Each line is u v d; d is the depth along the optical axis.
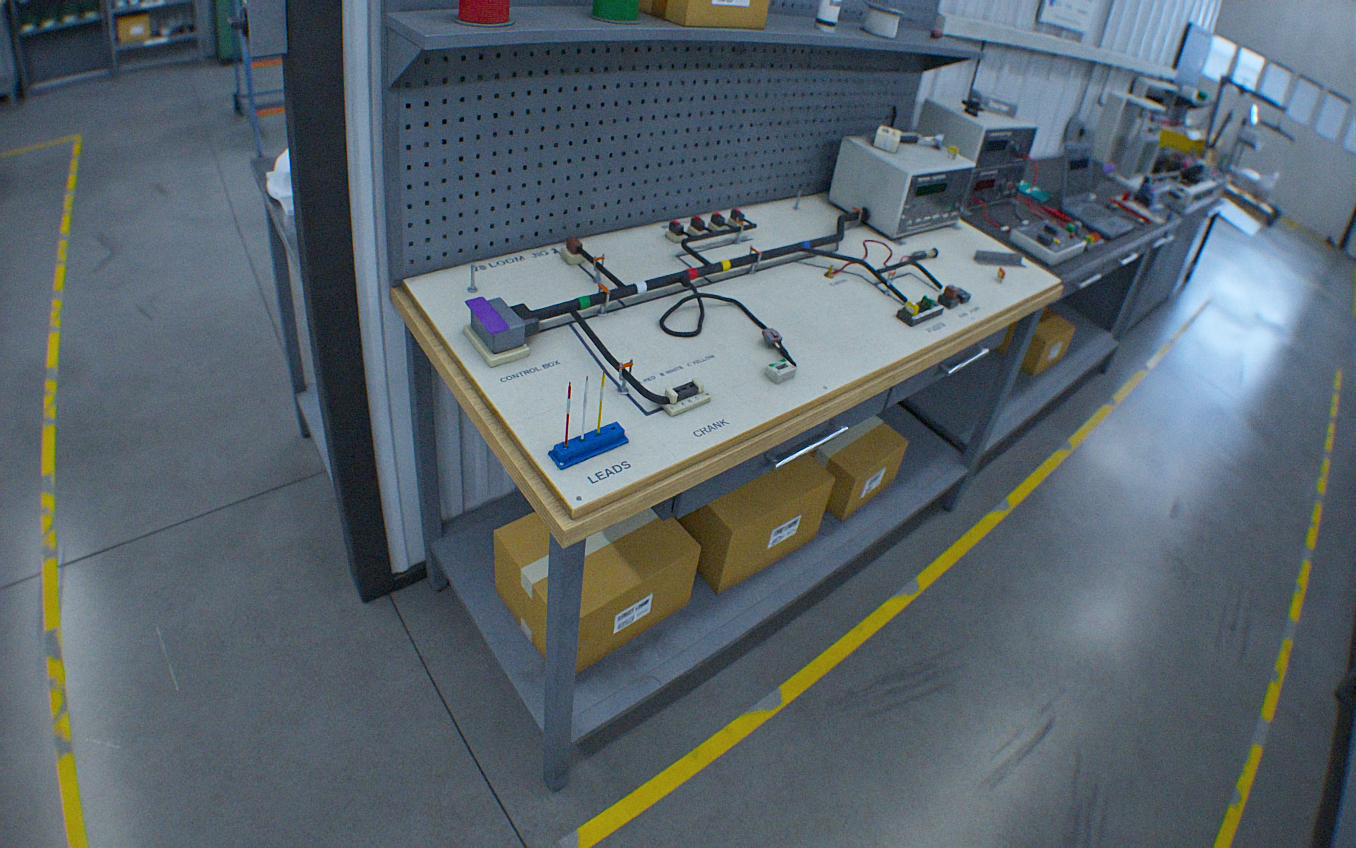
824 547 2.032
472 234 1.493
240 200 3.608
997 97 2.401
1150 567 2.441
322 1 1.081
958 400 2.750
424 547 1.869
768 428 1.264
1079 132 3.341
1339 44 7.782
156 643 1.600
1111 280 3.507
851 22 1.890
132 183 3.631
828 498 1.965
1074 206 2.625
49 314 2.555
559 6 1.343
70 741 1.323
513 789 1.543
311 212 1.263
